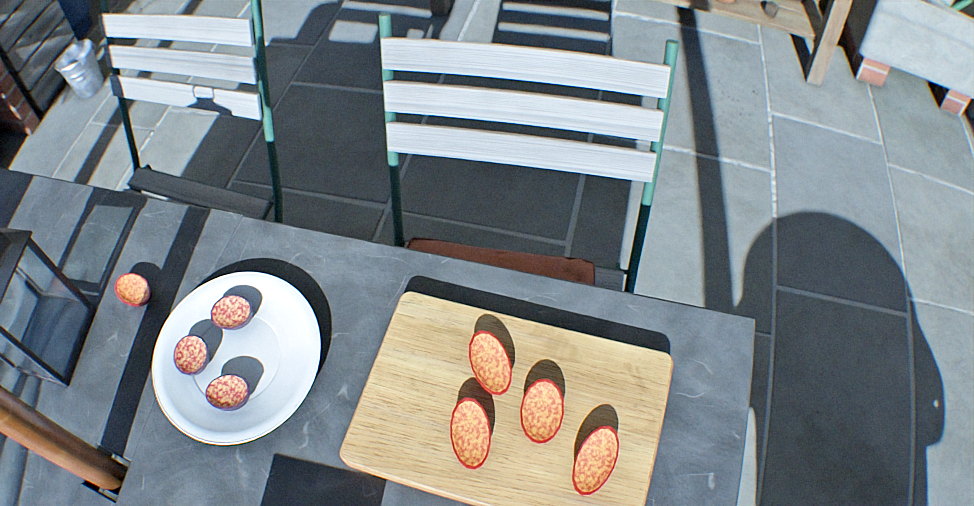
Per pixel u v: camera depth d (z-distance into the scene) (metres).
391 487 0.601
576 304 0.697
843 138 1.792
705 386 0.633
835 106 1.871
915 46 1.669
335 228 1.709
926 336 1.399
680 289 1.544
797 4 1.924
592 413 0.609
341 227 1.710
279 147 1.892
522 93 0.866
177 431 0.640
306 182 1.805
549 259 1.017
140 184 1.216
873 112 1.855
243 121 1.970
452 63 0.856
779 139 1.796
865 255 1.554
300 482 0.607
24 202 0.852
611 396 0.616
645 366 0.631
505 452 0.594
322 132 1.910
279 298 0.707
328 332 0.697
